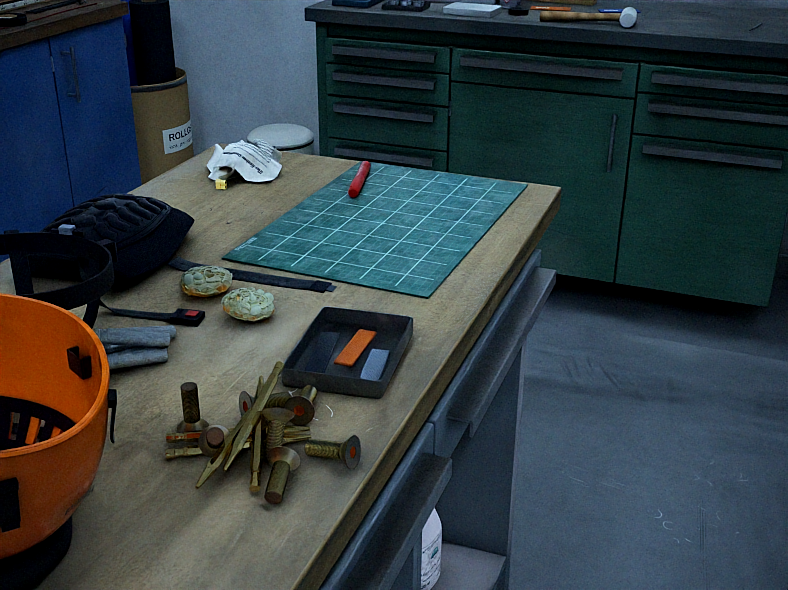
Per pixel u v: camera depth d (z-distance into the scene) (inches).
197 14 146.33
